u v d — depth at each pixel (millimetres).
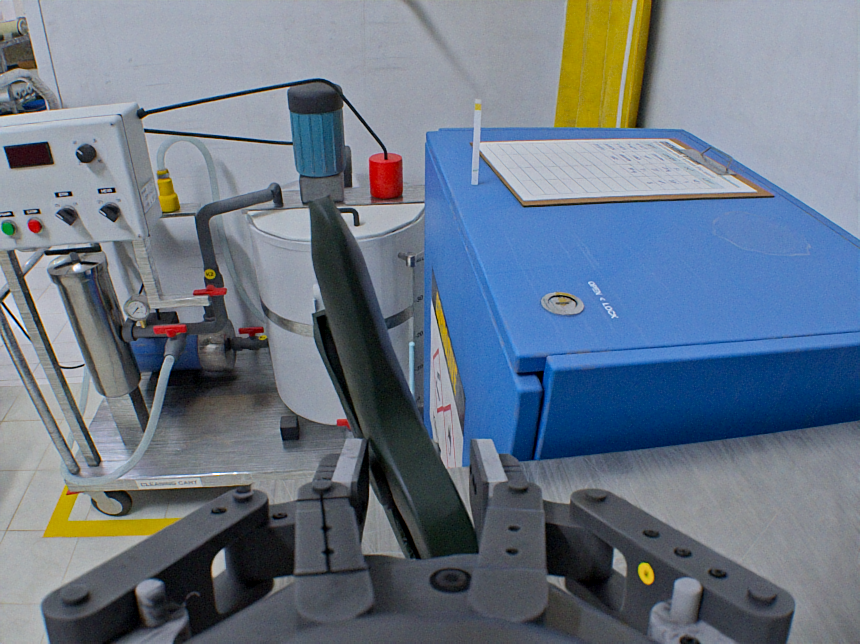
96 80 1285
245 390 1502
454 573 105
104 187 877
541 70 1408
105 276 1104
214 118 1378
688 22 846
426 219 896
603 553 132
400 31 1321
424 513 159
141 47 1261
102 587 95
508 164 698
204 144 1411
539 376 779
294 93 1063
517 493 140
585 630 89
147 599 95
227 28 1267
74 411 1173
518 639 51
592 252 512
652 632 100
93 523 1319
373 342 166
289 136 1428
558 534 134
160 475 1250
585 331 408
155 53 1273
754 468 377
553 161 712
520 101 1447
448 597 99
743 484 365
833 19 555
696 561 106
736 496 357
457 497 162
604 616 93
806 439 399
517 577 90
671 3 887
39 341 1061
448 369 732
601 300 444
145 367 1465
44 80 1259
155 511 1362
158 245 1544
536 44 1371
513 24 1339
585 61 1134
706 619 97
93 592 93
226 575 134
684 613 97
